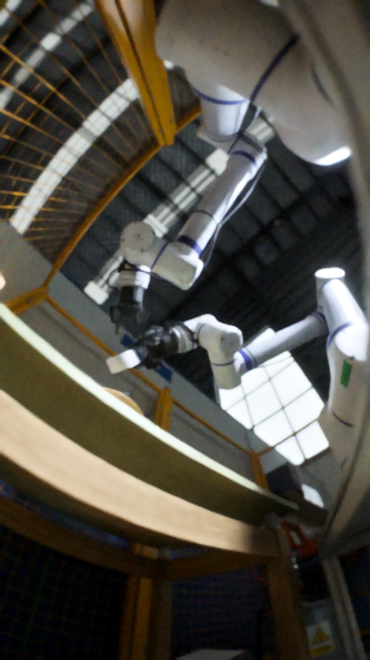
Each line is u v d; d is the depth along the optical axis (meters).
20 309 1.122
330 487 3.279
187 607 0.679
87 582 0.550
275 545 0.438
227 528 0.389
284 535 0.477
